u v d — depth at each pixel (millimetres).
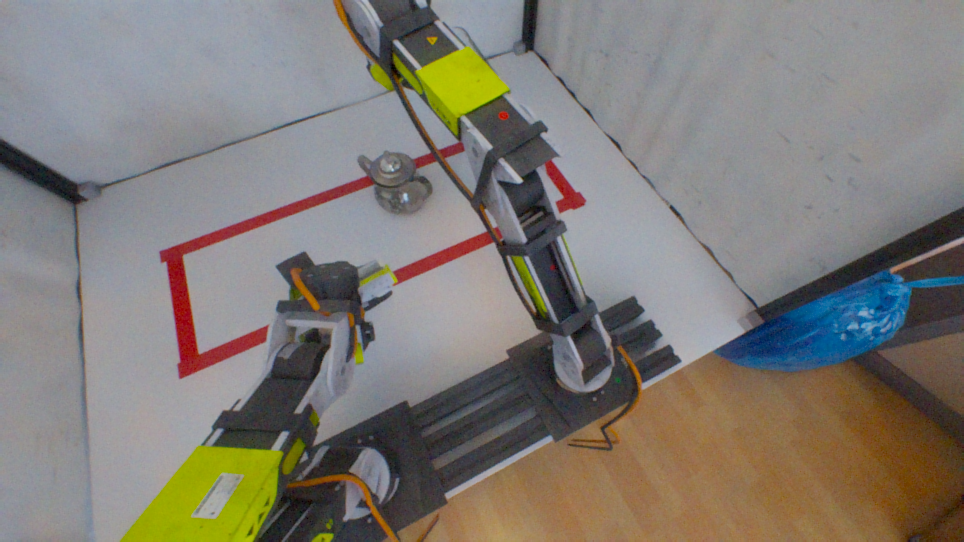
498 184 378
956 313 1117
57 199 822
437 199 859
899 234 481
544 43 1029
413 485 562
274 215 842
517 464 1377
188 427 655
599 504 1322
